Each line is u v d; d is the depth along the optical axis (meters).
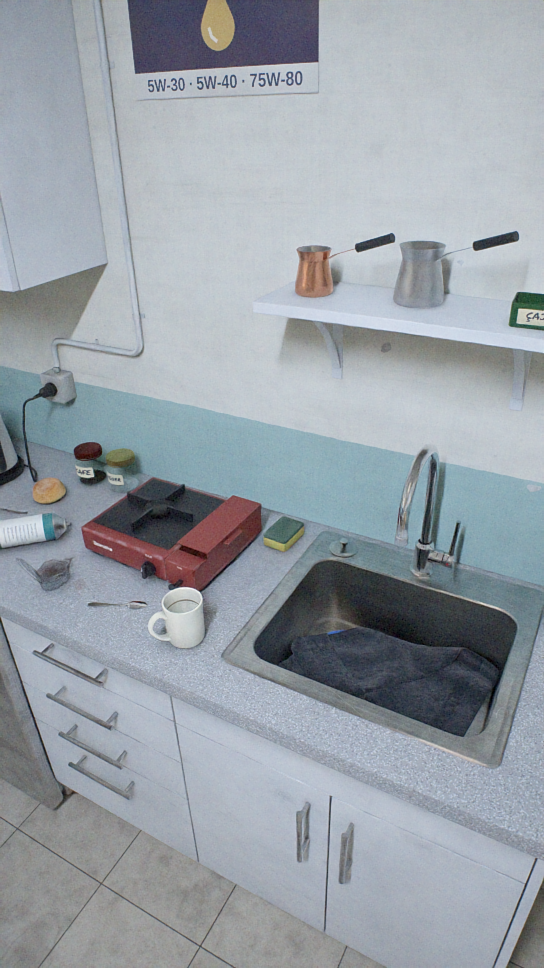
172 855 1.797
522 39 0.964
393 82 1.081
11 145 1.254
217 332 1.510
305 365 1.435
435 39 1.021
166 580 1.452
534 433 1.252
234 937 1.608
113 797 1.694
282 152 1.233
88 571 1.487
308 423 1.505
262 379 1.511
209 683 1.192
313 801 1.224
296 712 1.130
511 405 1.244
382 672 1.385
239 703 1.150
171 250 1.465
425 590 1.411
